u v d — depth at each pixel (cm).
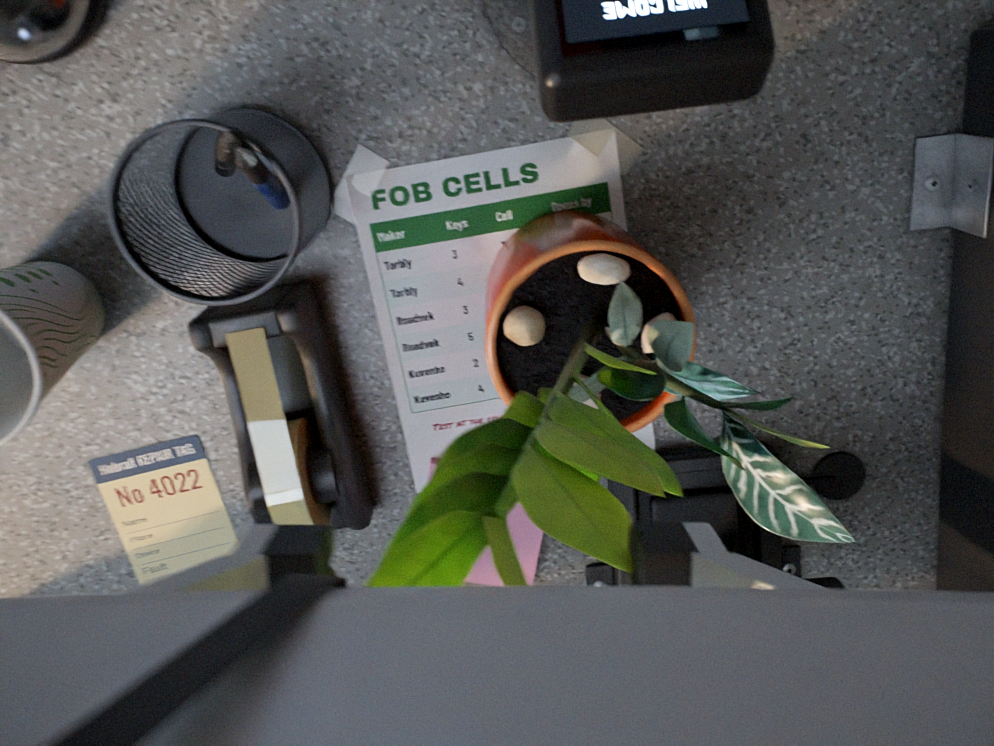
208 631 10.5
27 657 10.8
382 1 48.4
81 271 52.2
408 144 50.6
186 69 49.1
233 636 10.3
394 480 57.0
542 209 51.9
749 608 11.9
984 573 53.9
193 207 51.0
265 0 48.2
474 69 49.5
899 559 60.1
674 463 55.2
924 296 54.5
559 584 59.8
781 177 52.0
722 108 50.7
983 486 52.7
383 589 12.5
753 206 52.5
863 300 54.5
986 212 49.1
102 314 52.5
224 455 56.0
